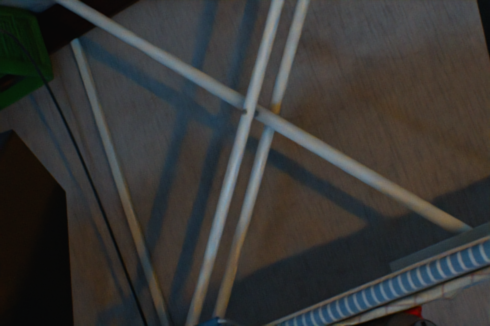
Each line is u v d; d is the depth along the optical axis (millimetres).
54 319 107
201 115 2255
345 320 1632
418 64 2022
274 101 1904
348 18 2094
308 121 2132
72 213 2418
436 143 2002
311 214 2126
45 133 2459
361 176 1778
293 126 1847
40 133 2467
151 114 2317
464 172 1975
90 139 2396
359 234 2075
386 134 2051
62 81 2438
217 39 2239
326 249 2109
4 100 2458
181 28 2283
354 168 1784
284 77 1898
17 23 2375
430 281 1553
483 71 1960
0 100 2463
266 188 2176
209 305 2238
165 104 2300
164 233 2295
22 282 103
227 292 1949
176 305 2278
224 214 1870
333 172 2104
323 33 2120
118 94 2361
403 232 2031
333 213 2103
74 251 2413
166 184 2295
